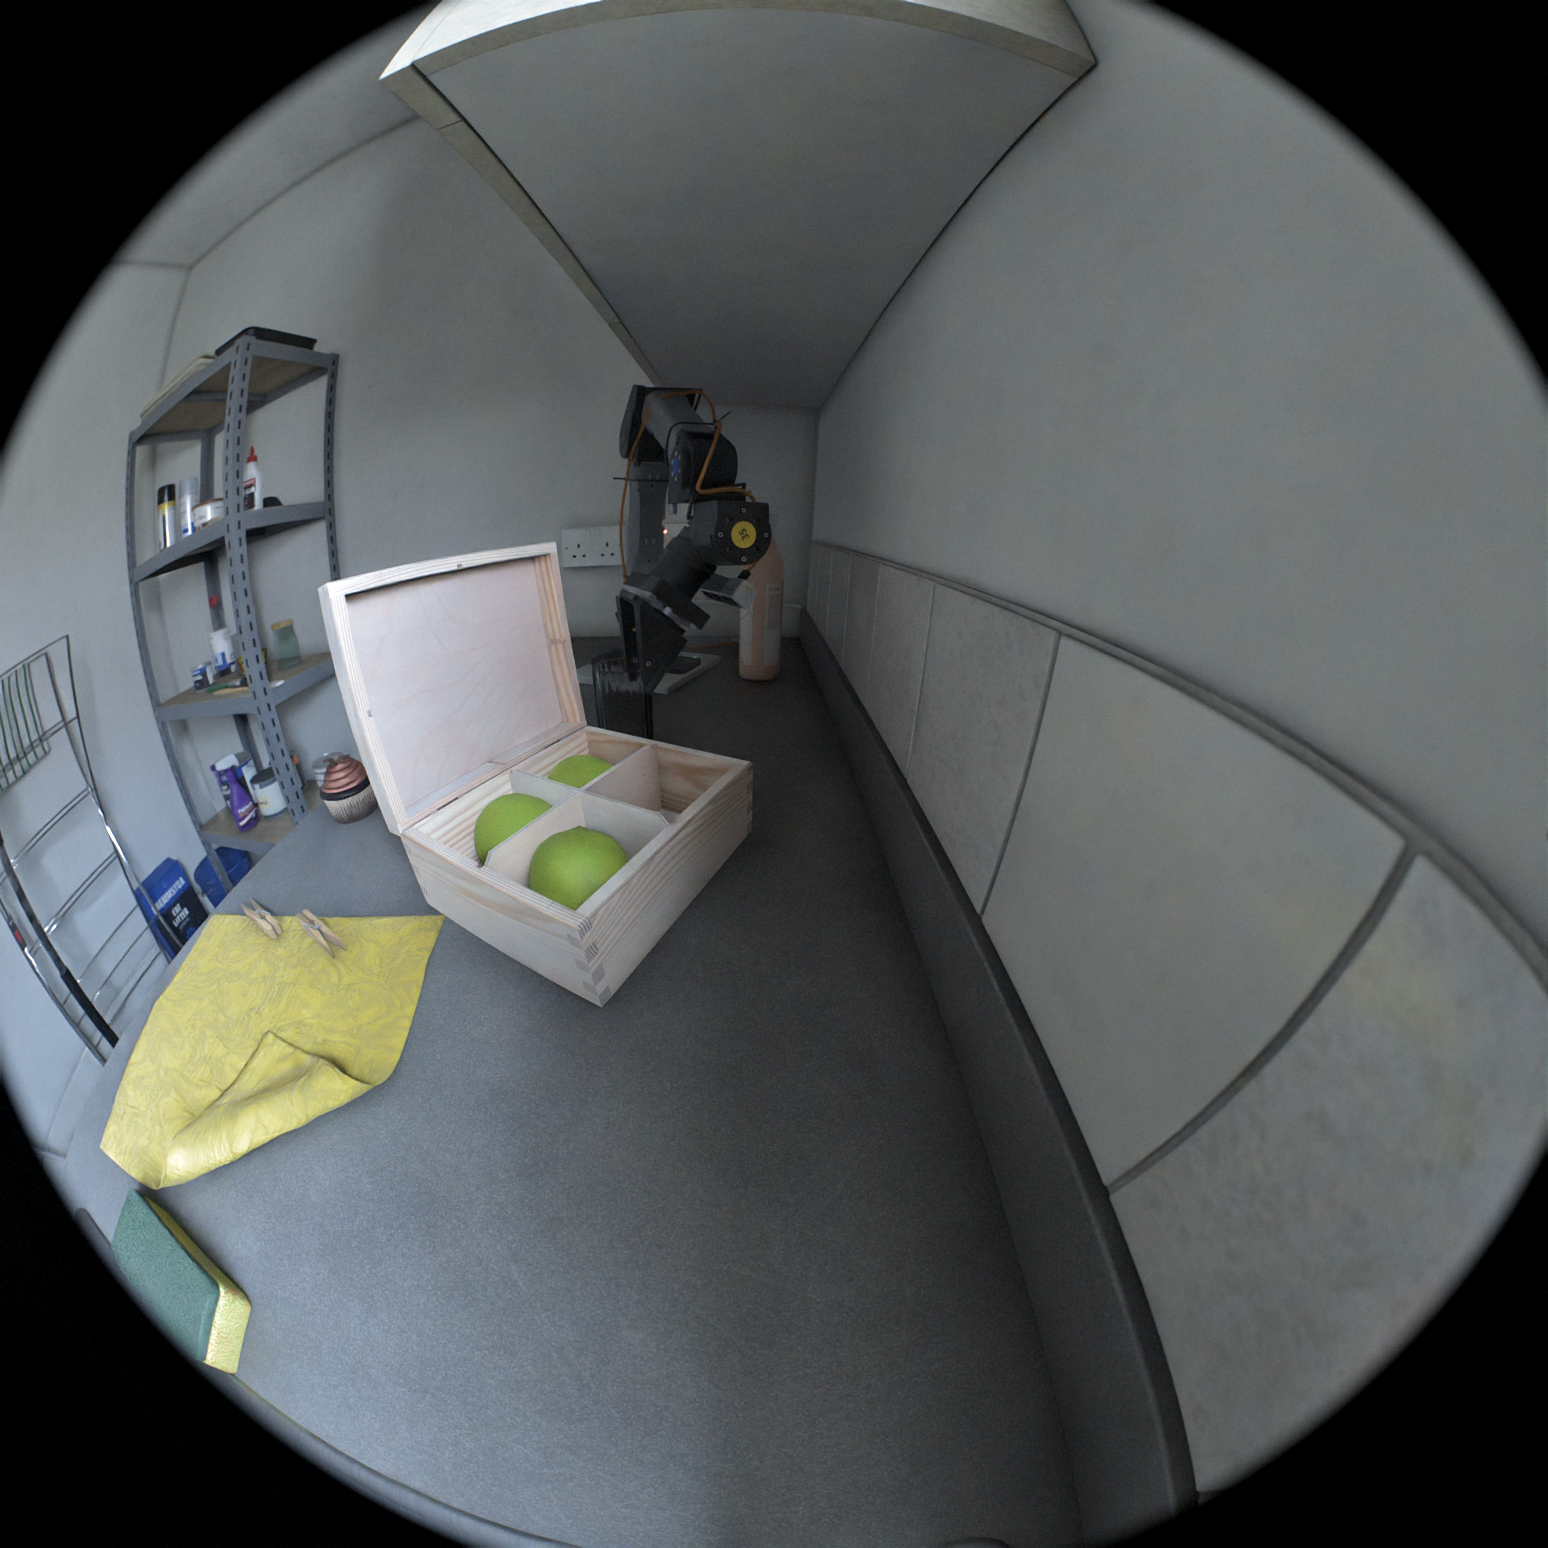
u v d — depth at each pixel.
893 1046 0.253
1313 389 0.054
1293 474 0.071
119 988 0.520
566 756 0.432
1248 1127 0.070
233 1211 0.072
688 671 0.817
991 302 0.198
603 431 0.894
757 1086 0.228
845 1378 0.095
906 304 0.333
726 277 0.333
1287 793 0.080
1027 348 0.178
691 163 0.158
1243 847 0.093
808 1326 0.118
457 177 0.468
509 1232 0.138
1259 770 0.089
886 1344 0.109
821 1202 0.173
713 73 0.076
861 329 0.455
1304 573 0.075
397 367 0.727
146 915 0.711
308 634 0.992
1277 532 0.081
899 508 0.411
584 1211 0.156
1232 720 0.099
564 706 0.450
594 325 0.774
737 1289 0.133
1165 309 0.091
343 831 0.379
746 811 0.418
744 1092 0.225
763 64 0.071
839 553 0.658
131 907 0.675
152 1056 0.109
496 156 0.108
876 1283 0.136
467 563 0.311
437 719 0.326
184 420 0.453
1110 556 0.154
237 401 0.420
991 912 0.233
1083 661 0.164
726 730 0.636
